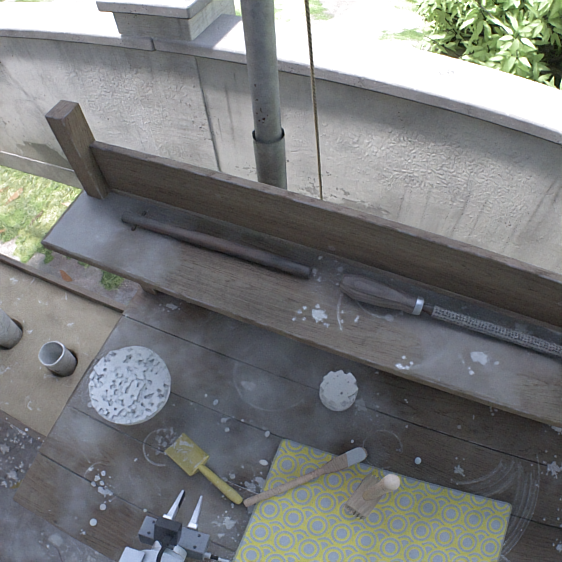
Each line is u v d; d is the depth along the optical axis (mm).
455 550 821
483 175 1396
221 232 784
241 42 1359
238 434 974
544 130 1146
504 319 681
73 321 1477
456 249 611
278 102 660
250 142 1696
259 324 698
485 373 637
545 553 801
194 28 1360
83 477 946
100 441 969
